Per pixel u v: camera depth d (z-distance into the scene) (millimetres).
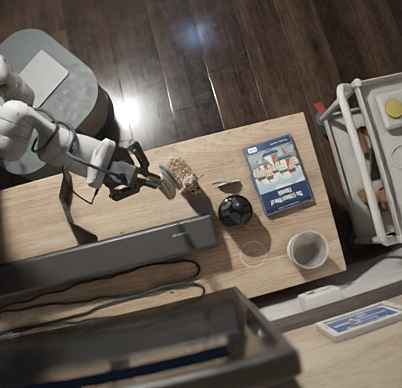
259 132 1383
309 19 2073
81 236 1351
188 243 1286
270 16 2073
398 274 1237
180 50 2054
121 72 2044
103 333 651
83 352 521
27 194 1364
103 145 891
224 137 1382
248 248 1348
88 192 1365
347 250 1962
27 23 2072
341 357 677
